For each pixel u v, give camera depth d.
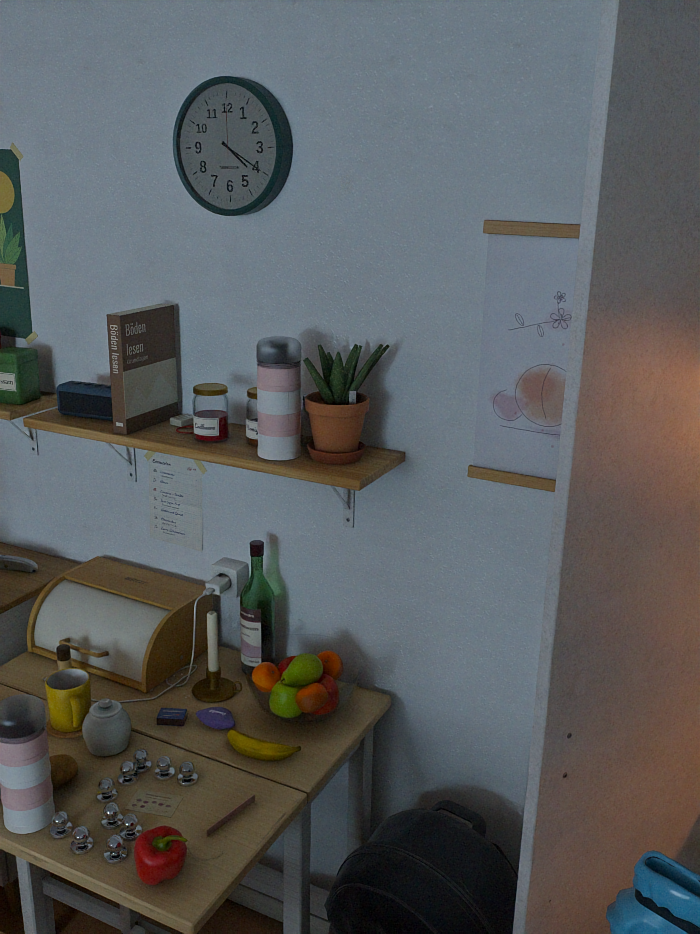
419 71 1.591
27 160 2.036
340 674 1.905
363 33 1.617
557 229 1.543
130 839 1.526
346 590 1.960
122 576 2.134
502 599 1.796
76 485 2.241
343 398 1.707
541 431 1.658
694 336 1.223
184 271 1.926
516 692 1.838
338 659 1.904
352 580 1.946
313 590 2.000
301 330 1.837
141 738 1.794
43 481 2.289
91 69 1.895
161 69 1.820
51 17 1.905
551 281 1.578
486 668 1.855
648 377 1.186
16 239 2.110
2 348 2.098
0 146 2.060
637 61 1.018
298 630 2.049
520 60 1.511
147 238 1.946
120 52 1.852
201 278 1.912
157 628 1.944
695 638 1.442
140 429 1.906
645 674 1.380
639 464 1.226
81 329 2.098
